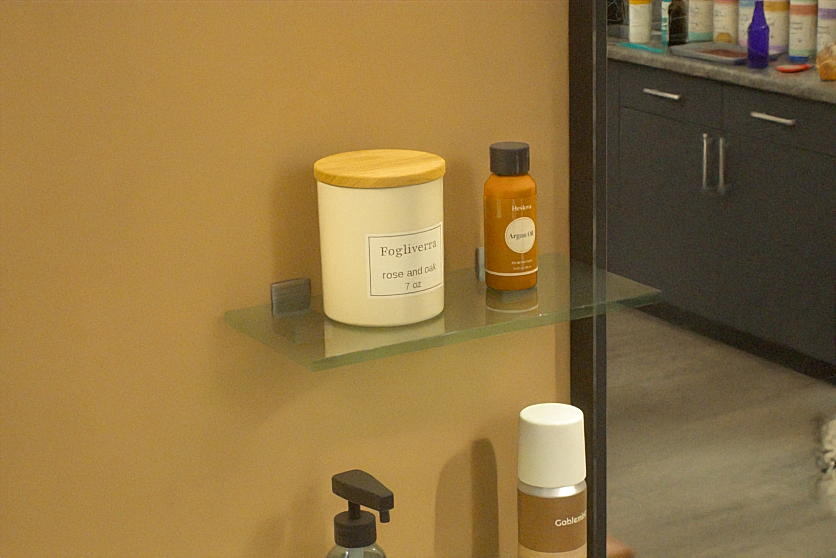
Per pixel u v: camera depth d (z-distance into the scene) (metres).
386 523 1.329
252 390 1.250
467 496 1.359
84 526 1.210
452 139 1.286
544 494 1.292
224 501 1.258
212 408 1.238
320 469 1.291
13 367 1.161
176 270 1.203
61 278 1.164
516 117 1.309
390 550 1.335
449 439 1.340
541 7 1.299
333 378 1.280
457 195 1.298
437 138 1.280
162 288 1.200
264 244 1.231
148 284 1.195
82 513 1.207
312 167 1.236
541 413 1.299
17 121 1.128
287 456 1.275
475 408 1.346
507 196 1.227
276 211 1.230
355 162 1.185
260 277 1.234
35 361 1.168
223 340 1.231
